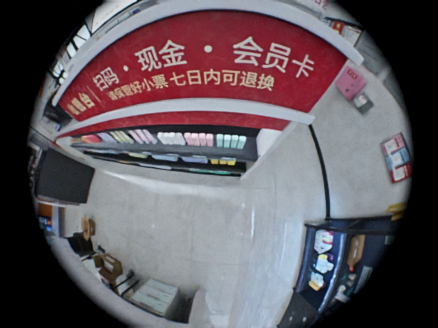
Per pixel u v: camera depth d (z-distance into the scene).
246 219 0.869
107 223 0.737
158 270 0.605
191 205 0.919
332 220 0.657
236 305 0.428
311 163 1.081
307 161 1.092
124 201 0.884
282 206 0.903
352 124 0.549
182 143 0.517
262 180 1.014
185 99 0.187
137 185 0.970
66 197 0.423
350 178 0.578
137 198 0.913
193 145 0.531
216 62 0.120
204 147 0.526
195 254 0.726
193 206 0.916
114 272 0.377
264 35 0.073
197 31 0.075
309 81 0.115
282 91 0.151
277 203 0.918
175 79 0.146
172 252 0.718
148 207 0.886
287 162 1.089
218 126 0.488
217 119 0.269
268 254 0.711
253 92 0.166
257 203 0.926
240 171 0.745
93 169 0.966
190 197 0.948
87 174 0.847
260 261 0.685
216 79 0.148
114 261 0.499
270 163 1.084
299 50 0.076
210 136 0.463
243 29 0.071
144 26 0.052
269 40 0.078
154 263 0.637
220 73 0.138
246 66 0.122
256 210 0.900
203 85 0.161
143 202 0.902
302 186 0.974
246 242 0.779
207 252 0.740
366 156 0.401
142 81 0.139
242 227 0.840
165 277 0.576
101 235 0.644
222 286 0.568
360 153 0.474
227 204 0.927
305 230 0.774
